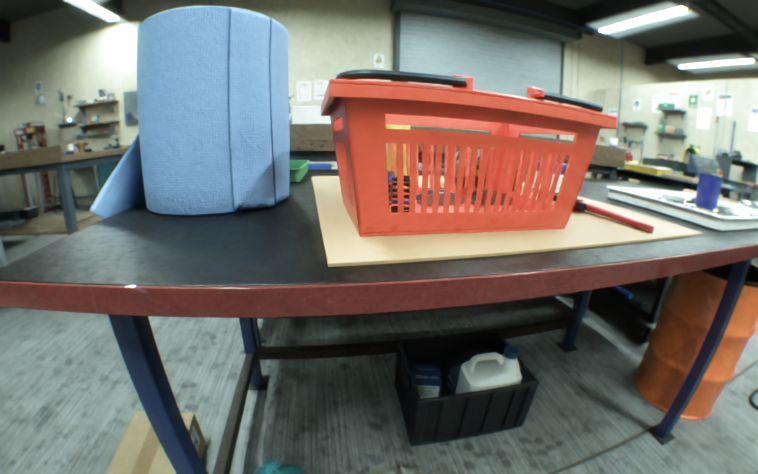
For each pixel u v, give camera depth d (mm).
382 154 304
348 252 291
